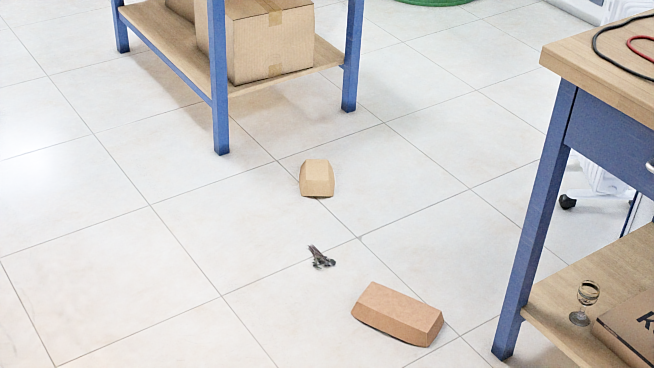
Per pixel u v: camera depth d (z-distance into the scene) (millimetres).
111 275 2169
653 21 1602
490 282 2217
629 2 2245
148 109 2837
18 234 2282
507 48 3343
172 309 2081
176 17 2981
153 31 2883
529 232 1752
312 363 1960
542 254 2320
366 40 3340
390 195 2508
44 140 2656
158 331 2019
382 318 2048
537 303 1901
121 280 2156
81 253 2232
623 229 2329
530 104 2989
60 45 3180
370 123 2833
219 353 1971
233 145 2685
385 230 2374
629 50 1496
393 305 2074
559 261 2300
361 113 2883
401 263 2262
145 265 2206
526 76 3159
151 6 3045
